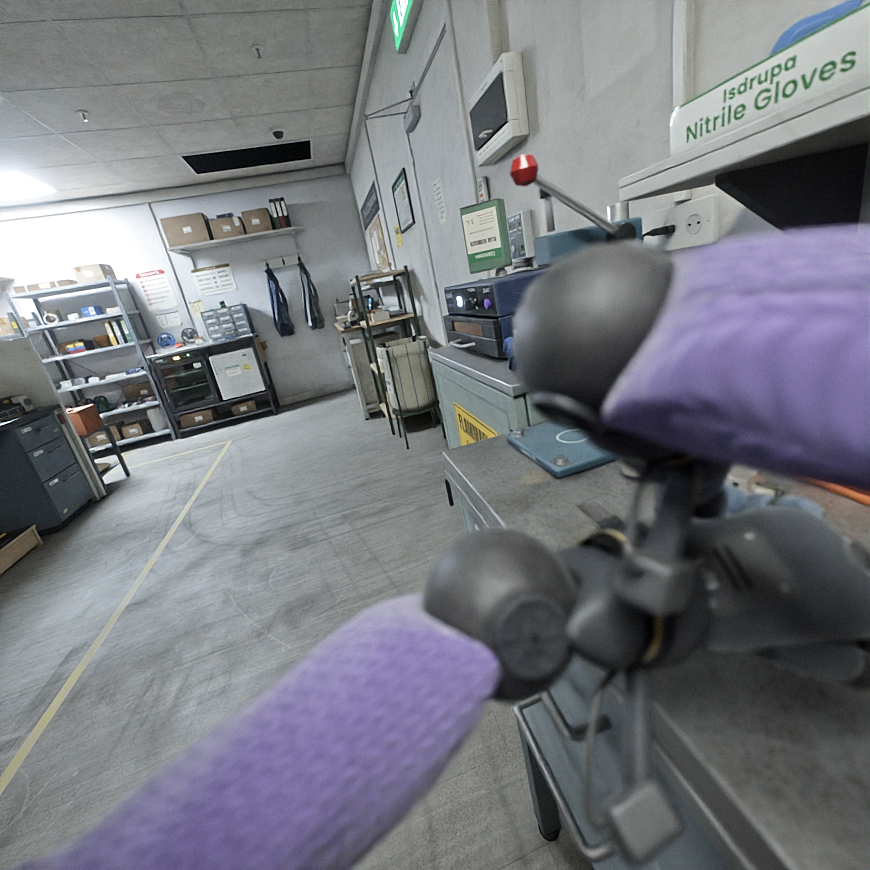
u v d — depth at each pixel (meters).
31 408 2.995
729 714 0.236
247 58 2.605
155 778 0.163
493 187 1.608
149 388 4.841
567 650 0.167
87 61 2.378
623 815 0.168
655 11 0.810
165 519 2.770
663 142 0.857
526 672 0.158
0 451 2.728
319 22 2.414
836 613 0.184
